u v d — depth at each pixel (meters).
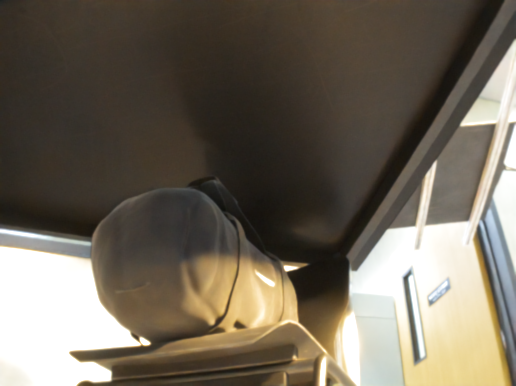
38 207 1.200
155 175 1.098
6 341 1.790
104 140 1.012
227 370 0.765
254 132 0.992
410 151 0.982
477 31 0.769
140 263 0.692
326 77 0.881
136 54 0.844
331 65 0.859
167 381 0.795
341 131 0.986
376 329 3.863
